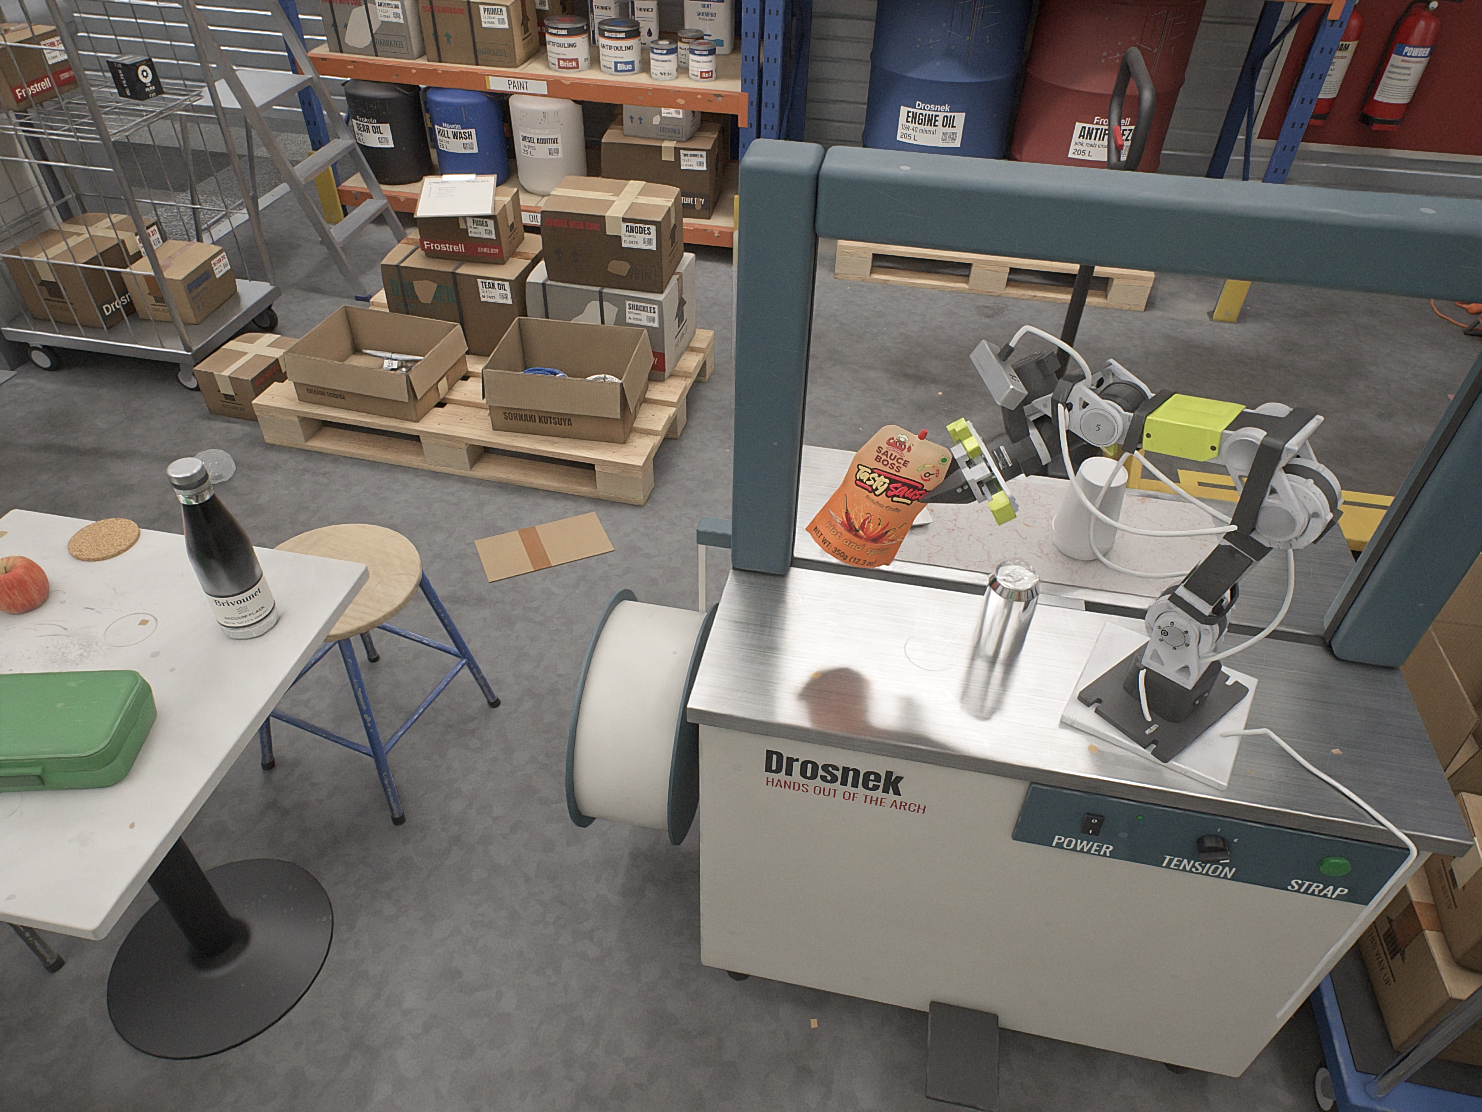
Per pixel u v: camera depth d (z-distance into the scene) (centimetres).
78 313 313.4
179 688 129.8
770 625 132.9
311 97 389.9
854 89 439.5
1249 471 97.5
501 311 301.3
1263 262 99.6
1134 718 119.2
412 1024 170.3
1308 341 364.4
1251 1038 148.7
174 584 144.7
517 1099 161.6
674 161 385.7
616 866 194.0
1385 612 123.8
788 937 156.8
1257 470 96.6
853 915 148.8
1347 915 125.5
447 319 307.5
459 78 373.9
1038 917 139.5
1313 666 129.7
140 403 314.0
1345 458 307.4
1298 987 137.8
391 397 278.1
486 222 292.2
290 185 344.5
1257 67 385.7
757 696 123.3
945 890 139.7
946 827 130.3
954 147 367.3
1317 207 96.4
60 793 117.3
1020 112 374.3
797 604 136.1
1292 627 135.1
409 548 193.0
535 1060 166.2
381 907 186.3
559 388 268.4
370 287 378.9
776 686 124.6
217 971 174.0
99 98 514.8
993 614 124.5
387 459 292.1
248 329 351.7
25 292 312.9
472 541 267.2
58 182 333.0
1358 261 97.8
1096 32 335.3
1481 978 145.5
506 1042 168.3
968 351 353.1
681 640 159.5
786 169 103.0
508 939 182.1
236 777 207.7
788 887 147.4
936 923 145.7
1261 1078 167.2
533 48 386.9
